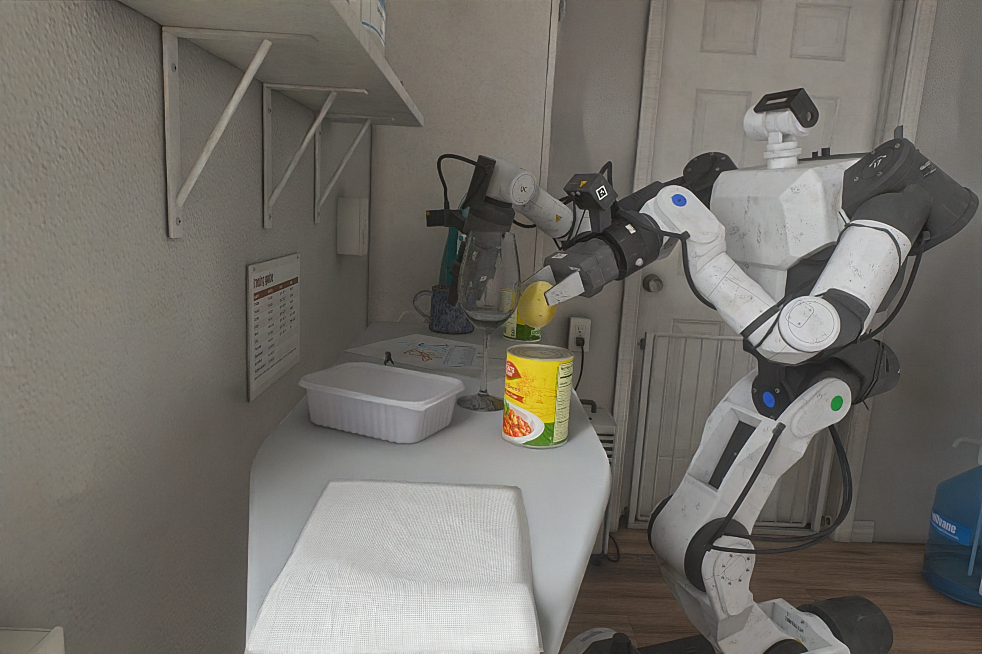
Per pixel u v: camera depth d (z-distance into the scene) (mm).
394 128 1662
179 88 619
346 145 1377
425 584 427
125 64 525
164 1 499
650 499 2608
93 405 504
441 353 1162
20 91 408
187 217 649
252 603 435
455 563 482
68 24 451
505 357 1161
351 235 1328
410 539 515
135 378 565
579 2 2179
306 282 1112
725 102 2347
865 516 2524
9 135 401
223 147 730
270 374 923
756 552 1169
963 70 2239
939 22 2210
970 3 2201
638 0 2181
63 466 471
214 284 724
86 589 508
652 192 1053
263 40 587
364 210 1339
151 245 581
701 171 1353
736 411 1289
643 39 2203
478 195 1234
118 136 520
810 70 2331
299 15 517
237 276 792
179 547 670
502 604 404
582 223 1406
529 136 1671
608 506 2203
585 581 2155
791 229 1085
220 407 760
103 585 531
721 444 1305
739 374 2524
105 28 495
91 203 489
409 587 421
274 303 925
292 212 1009
